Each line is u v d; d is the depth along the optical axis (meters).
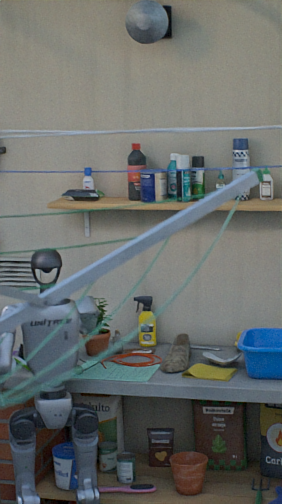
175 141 4.324
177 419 4.547
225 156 4.283
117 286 4.505
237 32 4.179
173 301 4.453
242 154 4.174
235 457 4.375
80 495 4.003
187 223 2.121
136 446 4.619
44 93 4.431
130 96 4.338
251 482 4.266
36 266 3.797
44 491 4.240
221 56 4.213
